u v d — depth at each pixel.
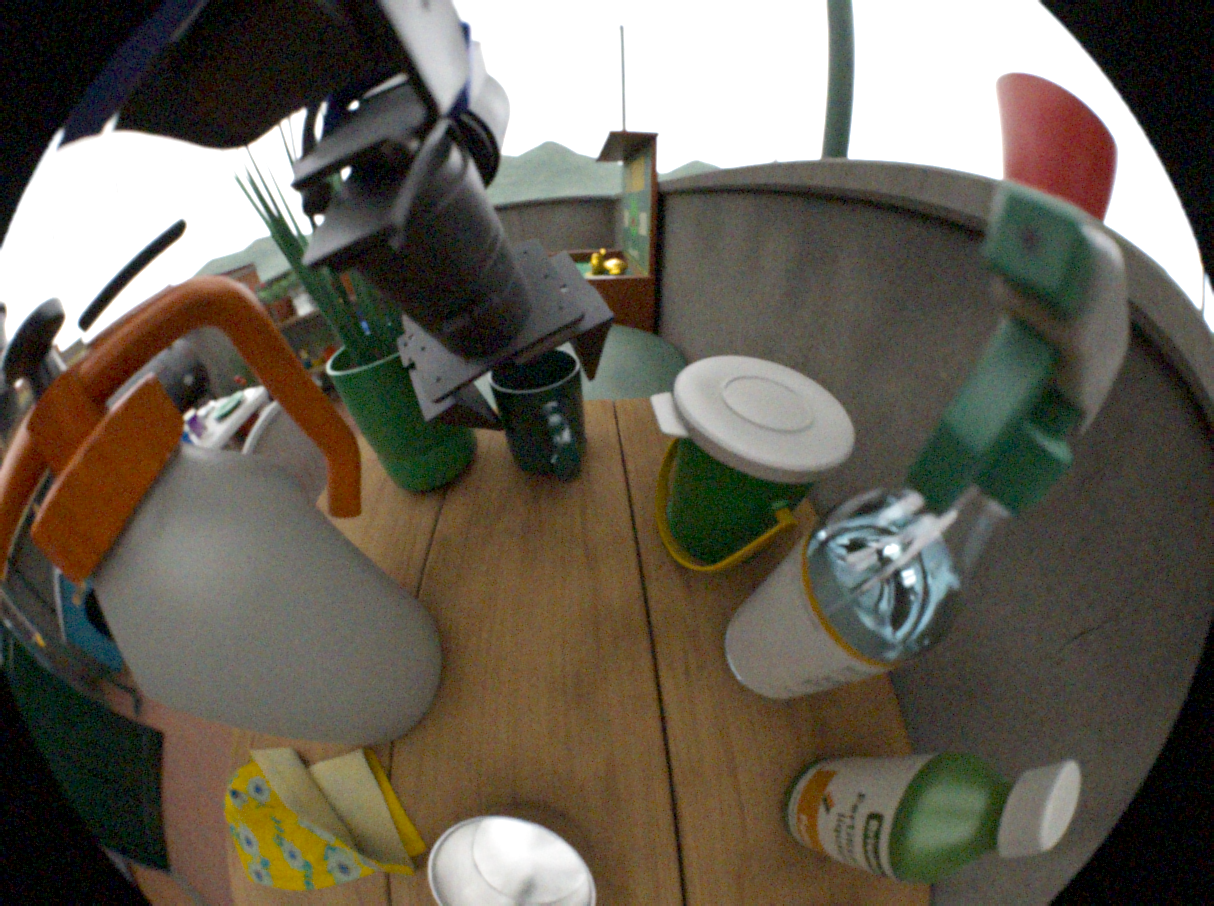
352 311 0.172
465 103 0.066
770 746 0.136
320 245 0.062
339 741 0.098
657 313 0.943
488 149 0.094
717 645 0.192
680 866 0.091
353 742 0.107
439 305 0.110
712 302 0.525
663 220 0.726
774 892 0.060
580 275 0.187
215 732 0.422
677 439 0.285
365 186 0.064
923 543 0.078
